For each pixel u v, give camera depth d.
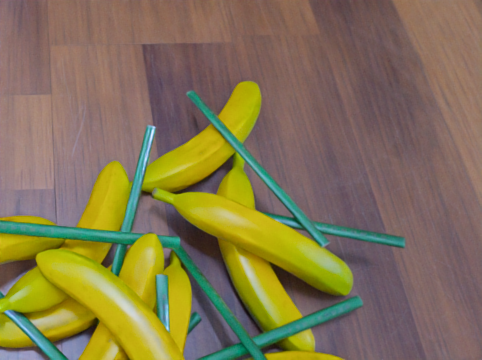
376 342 0.440
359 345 0.439
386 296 0.457
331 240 0.481
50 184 0.507
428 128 0.535
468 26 0.598
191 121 0.539
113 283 0.376
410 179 0.509
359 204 0.497
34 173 0.513
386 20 0.601
